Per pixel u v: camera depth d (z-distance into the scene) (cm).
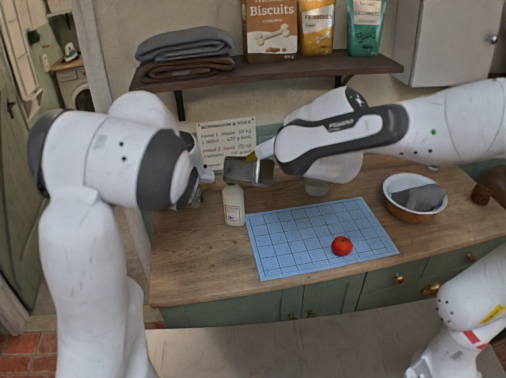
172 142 39.6
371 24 97.2
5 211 172.8
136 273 211.0
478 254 114.1
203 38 85.4
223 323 107.5
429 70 105.5
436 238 106.9
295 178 137.9
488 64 107.5
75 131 37.9
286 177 136.9
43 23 296.6
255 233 113.8
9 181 180.3
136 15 96.1
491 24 98.6
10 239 171.8
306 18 97.5
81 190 38.0
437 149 43.4
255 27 92.4
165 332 90.6
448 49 102.0
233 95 116.7
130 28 98.0
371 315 91.8
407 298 119.8
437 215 116.2
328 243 108.4
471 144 39.6
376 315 91.6
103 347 44.6
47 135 38.0
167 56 85.0
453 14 95.1
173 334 90.1
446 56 103.4
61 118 39.2
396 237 108.8
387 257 102.1
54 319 180.9
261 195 130.9
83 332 42.5
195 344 87.5
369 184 133.6
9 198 177.7
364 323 89.9
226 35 89.1
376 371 77.8
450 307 53.2
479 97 37.7
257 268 101.8
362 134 48.3
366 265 100.2
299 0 94.9
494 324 57.7
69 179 38.0
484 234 106.2
